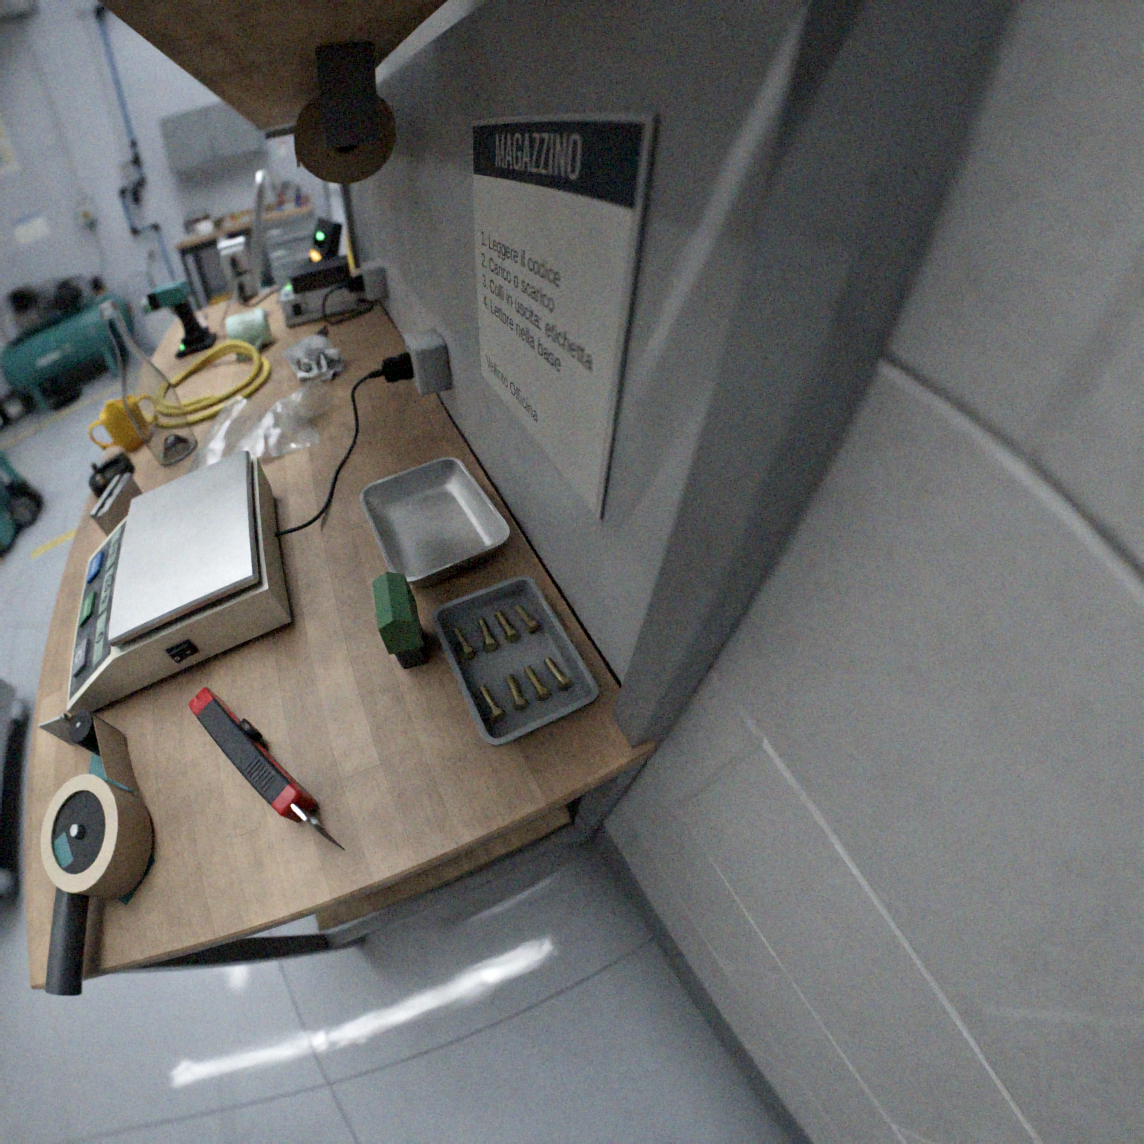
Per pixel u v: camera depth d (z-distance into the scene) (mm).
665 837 584
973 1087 157
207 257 2862
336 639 441
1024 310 92
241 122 2068
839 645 219
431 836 336
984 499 130
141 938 229
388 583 382
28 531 1577
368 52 262
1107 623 97
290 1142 515
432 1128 614
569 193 217
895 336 137
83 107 1336
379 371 590
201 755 345
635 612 355
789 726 276
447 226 423
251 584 380
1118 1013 83
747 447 161
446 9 276
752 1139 617
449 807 353
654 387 234
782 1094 533
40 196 1548
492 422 515
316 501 564
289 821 325
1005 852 146
